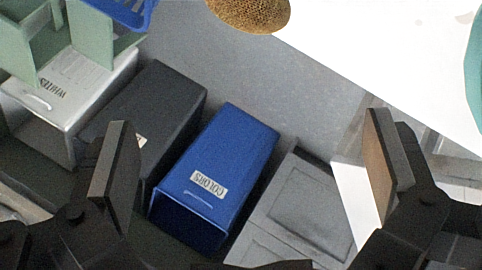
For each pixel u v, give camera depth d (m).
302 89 1.948
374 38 0.321
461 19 0.281
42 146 2.381
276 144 2.342
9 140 2.436
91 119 2.216
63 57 2.164
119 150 0.155
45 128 2.424
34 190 2.346
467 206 0.136
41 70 2.105
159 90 2.202
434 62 0.312
